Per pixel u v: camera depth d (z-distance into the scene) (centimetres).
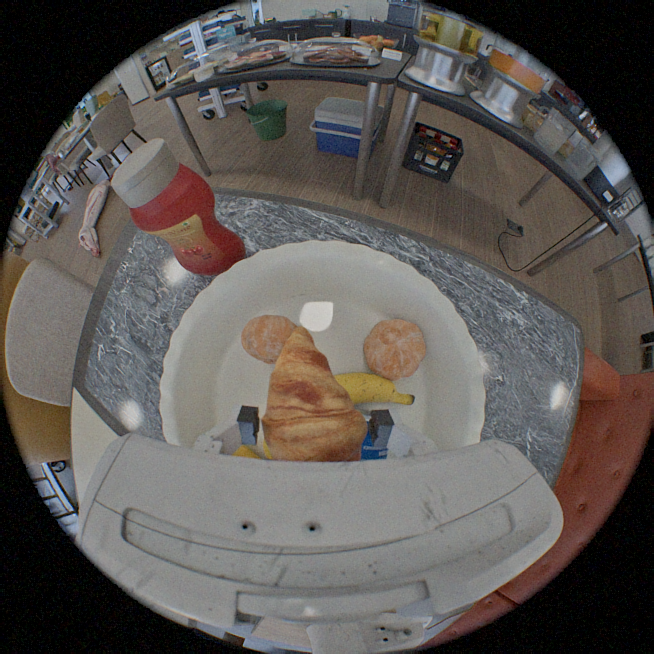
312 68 44.1
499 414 23.7
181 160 129.0
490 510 5.6
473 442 17.9
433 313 21.2
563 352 25.3
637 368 95.5
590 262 118.5
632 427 21.0
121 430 22.3
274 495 6.6
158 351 24.8
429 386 23.6
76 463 19.2
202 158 106.7
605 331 104.5
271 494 6.6
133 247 28.1
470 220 117.0
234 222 28.6
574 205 135.0
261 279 22.3
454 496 6.5
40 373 28.5
